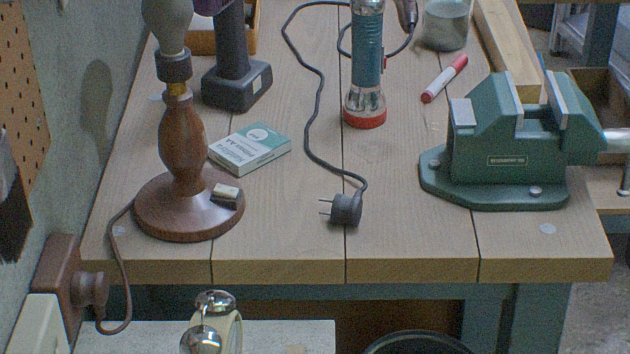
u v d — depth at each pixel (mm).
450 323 1638
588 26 2696
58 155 1007
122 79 1325
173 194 1097
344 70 1404
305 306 1610
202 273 1068
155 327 1077
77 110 1084
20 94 816
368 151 1229
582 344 2137
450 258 1057
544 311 1135
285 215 1119
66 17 1040
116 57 1288
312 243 1077
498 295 1139
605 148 1102
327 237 1085
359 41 1207
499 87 1120
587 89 2588
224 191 1097
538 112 1158
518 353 1179
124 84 1338
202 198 1096
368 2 1171
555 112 1104
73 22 1069
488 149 1113
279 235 1088
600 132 1097
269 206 1133
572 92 1111
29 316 865
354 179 1178
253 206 1133
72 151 1062
